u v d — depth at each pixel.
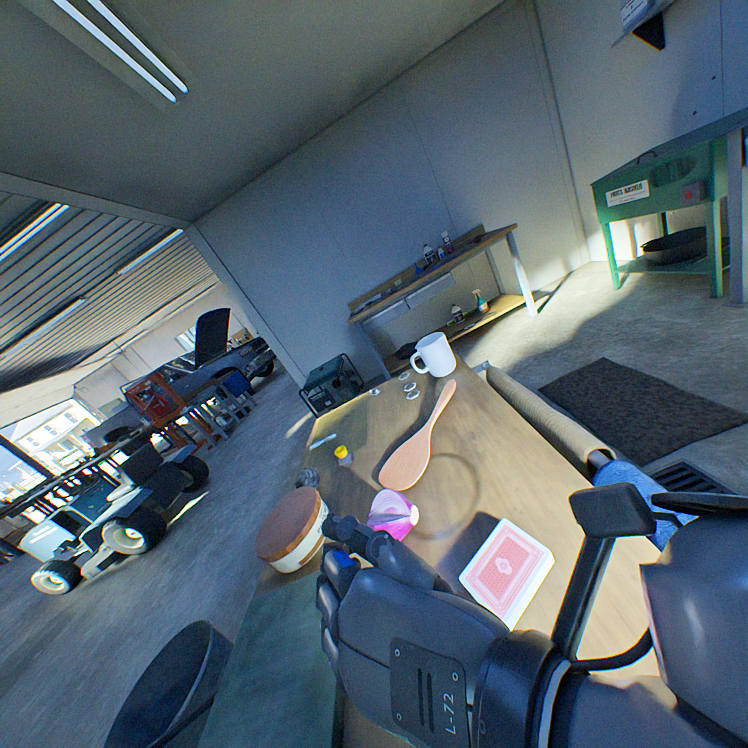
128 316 7.544
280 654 0.313
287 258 2.807
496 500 0.353
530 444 0.399
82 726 1.332
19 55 0.958
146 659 1.479
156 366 11.141
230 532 2.110
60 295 4.614
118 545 2.489
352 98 2.251
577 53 2.087
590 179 2.503
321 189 2.597
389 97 2.370
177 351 10.954
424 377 0.771
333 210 2.668
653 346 1.508
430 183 2.626
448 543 0.338
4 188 1.349
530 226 2.816
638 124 1.944
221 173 2.195
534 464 0.369
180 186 2.063
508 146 2.548
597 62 1.992
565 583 0.251
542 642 0.112
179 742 0.737
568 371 1.689
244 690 0.300
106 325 7.228
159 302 7.928
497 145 2.541
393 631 0.137
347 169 2.549
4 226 2.844
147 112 1.400
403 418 0.642
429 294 2.421
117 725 0.822
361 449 0.622
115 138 1.432
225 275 2.836
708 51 1.479
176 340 10.826
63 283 4.341
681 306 1.661
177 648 0.988
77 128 1.283
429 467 0.464
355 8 1.516
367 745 0.229
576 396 1.481
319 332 3.115
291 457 2.682
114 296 5.871
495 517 0.335
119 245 4.276
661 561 0.091
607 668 0.098
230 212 2.628
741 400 1.053
